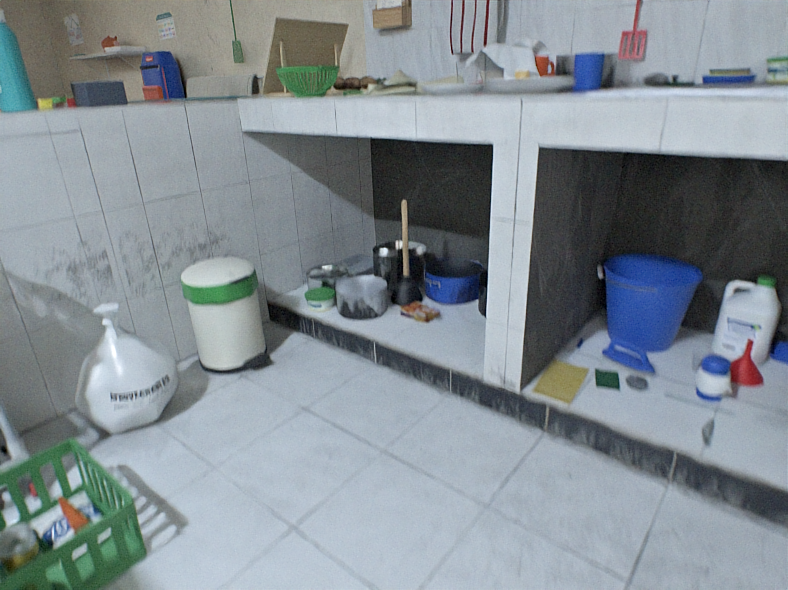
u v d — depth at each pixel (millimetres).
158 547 1140
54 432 1539
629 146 1073
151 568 1091
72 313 1579
